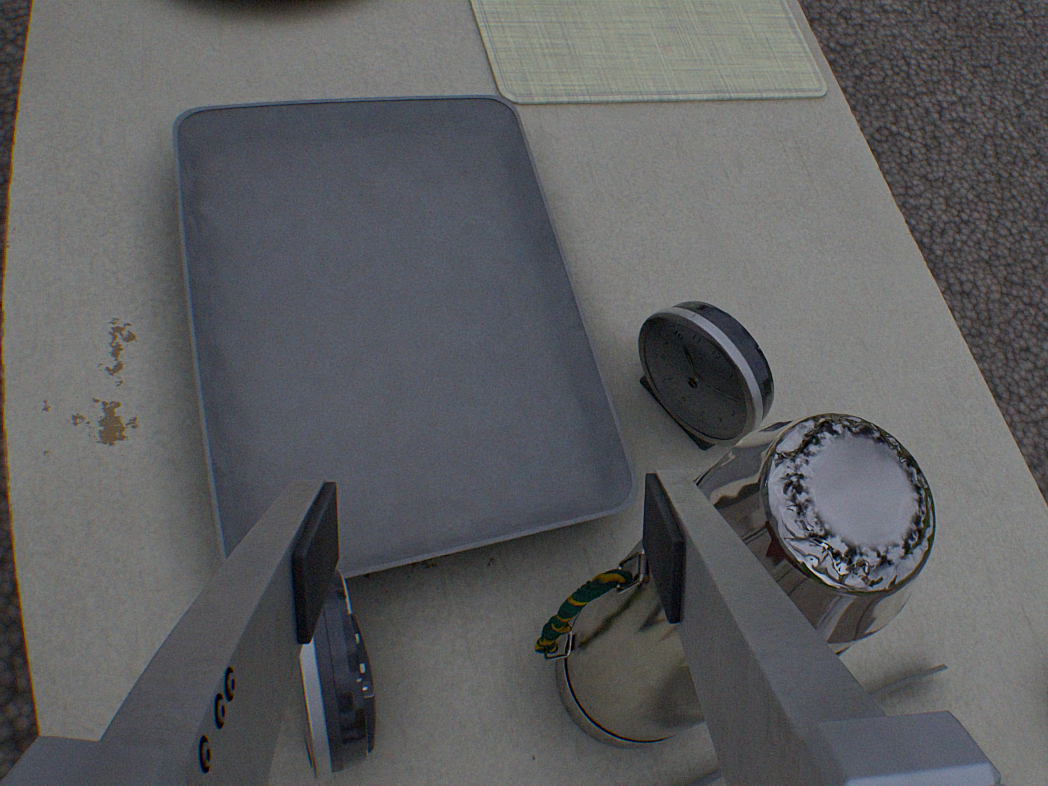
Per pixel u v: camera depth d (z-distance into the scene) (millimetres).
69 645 467
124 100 641
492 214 702
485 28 793
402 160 697
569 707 547
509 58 786
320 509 162
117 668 474
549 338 660
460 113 708
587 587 432
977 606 692
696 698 422
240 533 522
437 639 550
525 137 704
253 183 644
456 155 716
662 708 452
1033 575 723
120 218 600
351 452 580
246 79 688
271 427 569
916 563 330
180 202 580
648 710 463
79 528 501
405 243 664
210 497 541
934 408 769
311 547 151
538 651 532
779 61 908
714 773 555
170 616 501
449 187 700
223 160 638
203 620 115
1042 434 1831
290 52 714
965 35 2404
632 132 799
